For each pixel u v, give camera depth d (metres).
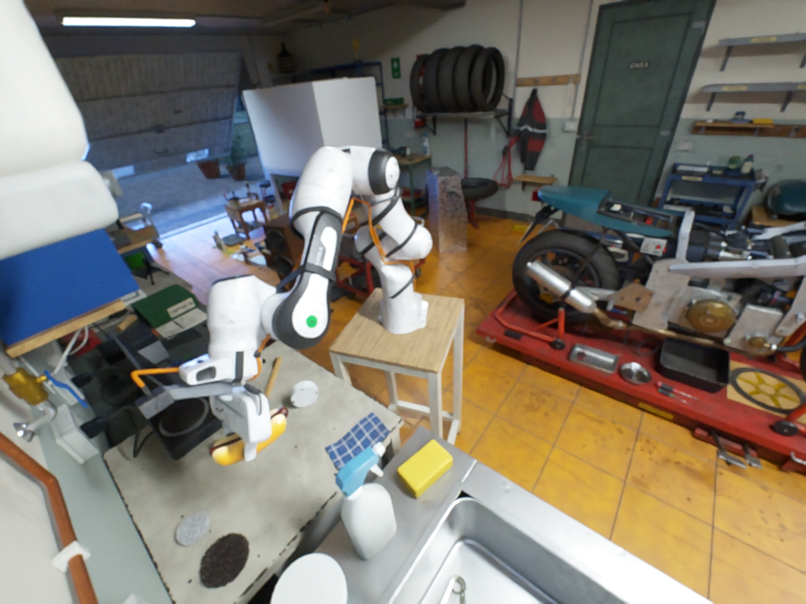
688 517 1.414
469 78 3.846
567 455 1.697
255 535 0.696
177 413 0.904
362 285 2.969
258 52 5.141
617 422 1.828
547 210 1.902
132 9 3.153
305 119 3.449
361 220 4.220
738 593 1.192
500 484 0.761
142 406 0.491
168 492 0.787
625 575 0.603
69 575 0.379
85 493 0.603
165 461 0.857
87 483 0.649
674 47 2.728
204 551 0.677
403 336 1.208
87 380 0.999
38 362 0.961
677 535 1.364
